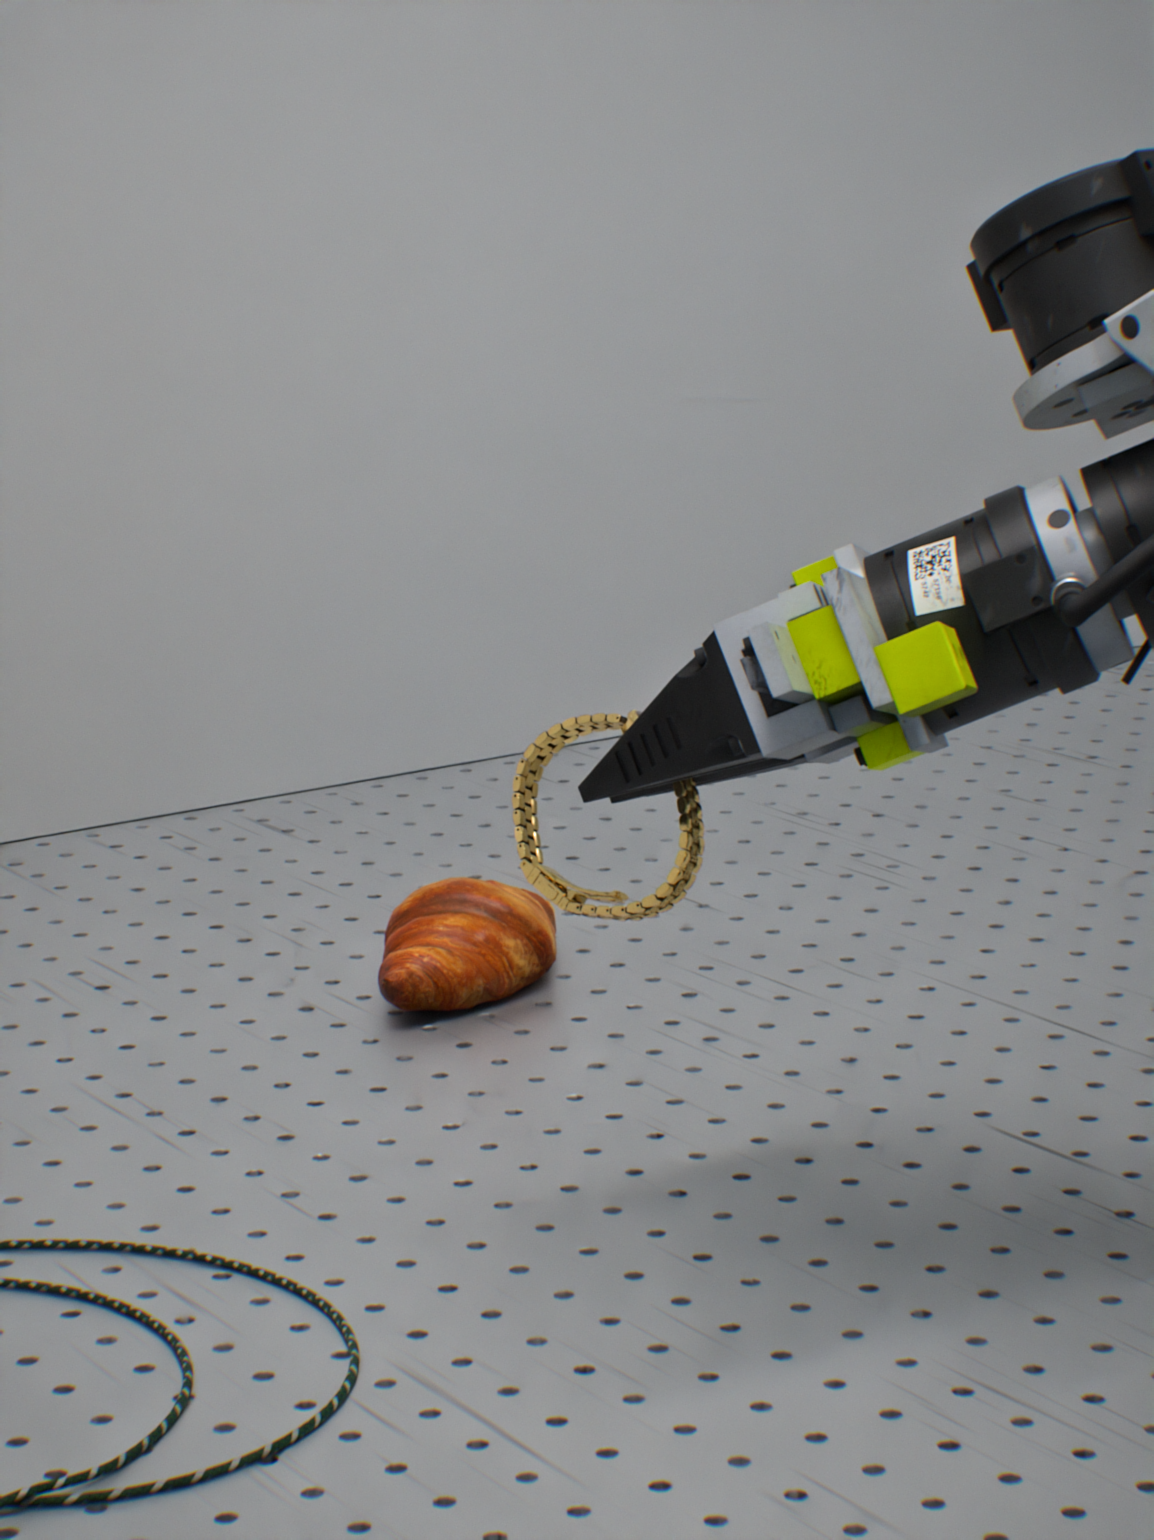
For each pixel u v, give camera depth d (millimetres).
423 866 1498
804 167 1735
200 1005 1306
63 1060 1248
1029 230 977
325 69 1579
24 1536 862
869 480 1793
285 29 1565
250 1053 1246
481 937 1284
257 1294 1017
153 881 1488
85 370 1541
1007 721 1742
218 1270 1037
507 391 1664
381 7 1589
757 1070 1208
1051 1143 1124
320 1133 1157
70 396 1540
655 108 1681
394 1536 856
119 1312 1007
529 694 1702
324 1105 1186
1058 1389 931
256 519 1602
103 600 1566
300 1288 1013
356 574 1636
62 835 1573
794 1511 863
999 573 963
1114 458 982
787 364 1751
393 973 1260
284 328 1592
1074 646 973
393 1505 874
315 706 1637
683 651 1748
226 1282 1027
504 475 1671
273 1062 1234
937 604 976
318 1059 1236
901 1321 981
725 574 1753
